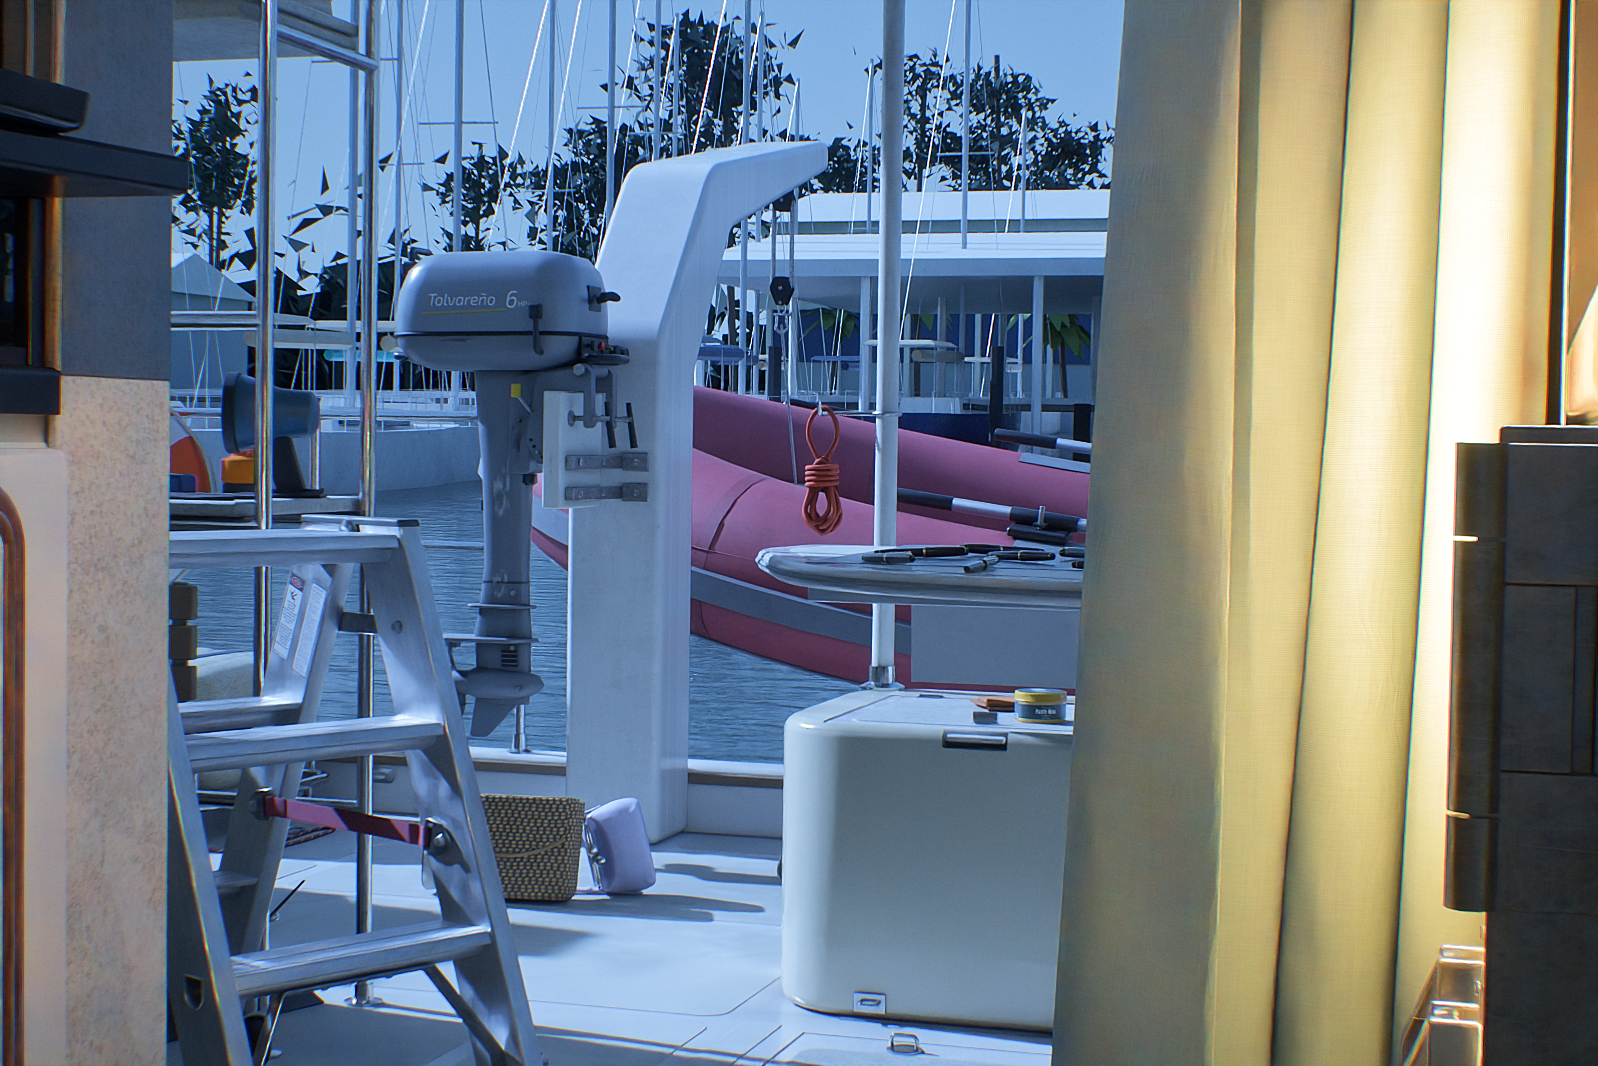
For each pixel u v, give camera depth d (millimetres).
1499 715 513
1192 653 1468
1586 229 1583
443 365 4997
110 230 1982
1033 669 3606
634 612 5193
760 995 3819
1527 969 519
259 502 3350
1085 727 1552
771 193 5853
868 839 3652
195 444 5688
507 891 4517
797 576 3073
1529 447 511
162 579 2072
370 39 3653
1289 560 1458
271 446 3355
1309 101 1448
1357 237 1448
